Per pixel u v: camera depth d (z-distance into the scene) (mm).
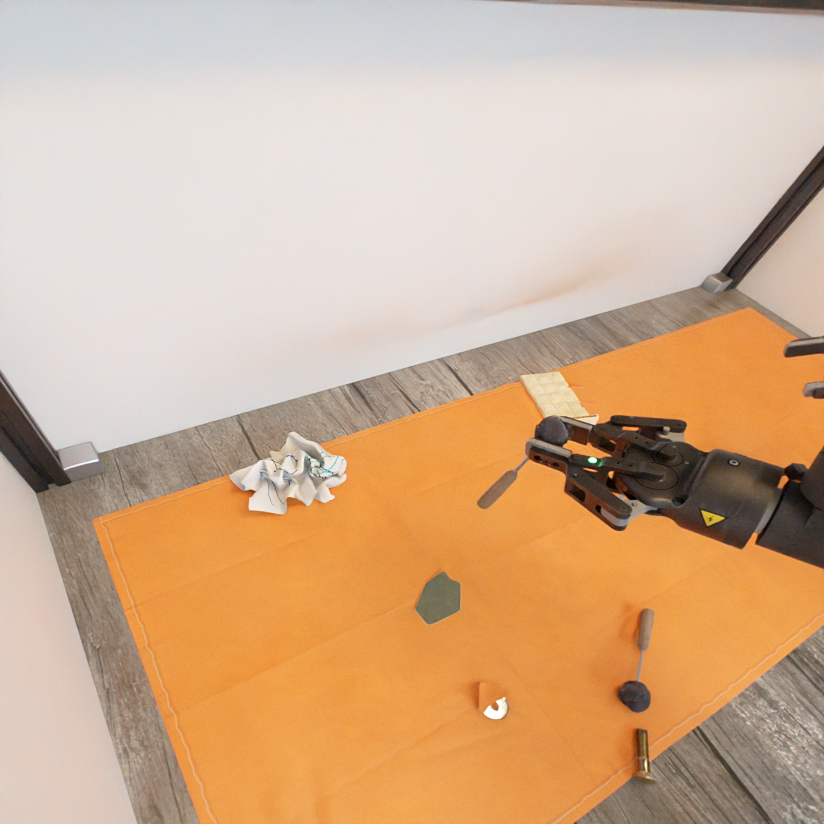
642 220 918
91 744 461
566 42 570
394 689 592
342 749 548
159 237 530
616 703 613
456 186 659
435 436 842
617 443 458
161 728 540
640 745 578
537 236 816
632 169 794
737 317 1188
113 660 575
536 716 592
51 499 687
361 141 550
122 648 584
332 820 509
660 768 576
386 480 774
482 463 818
